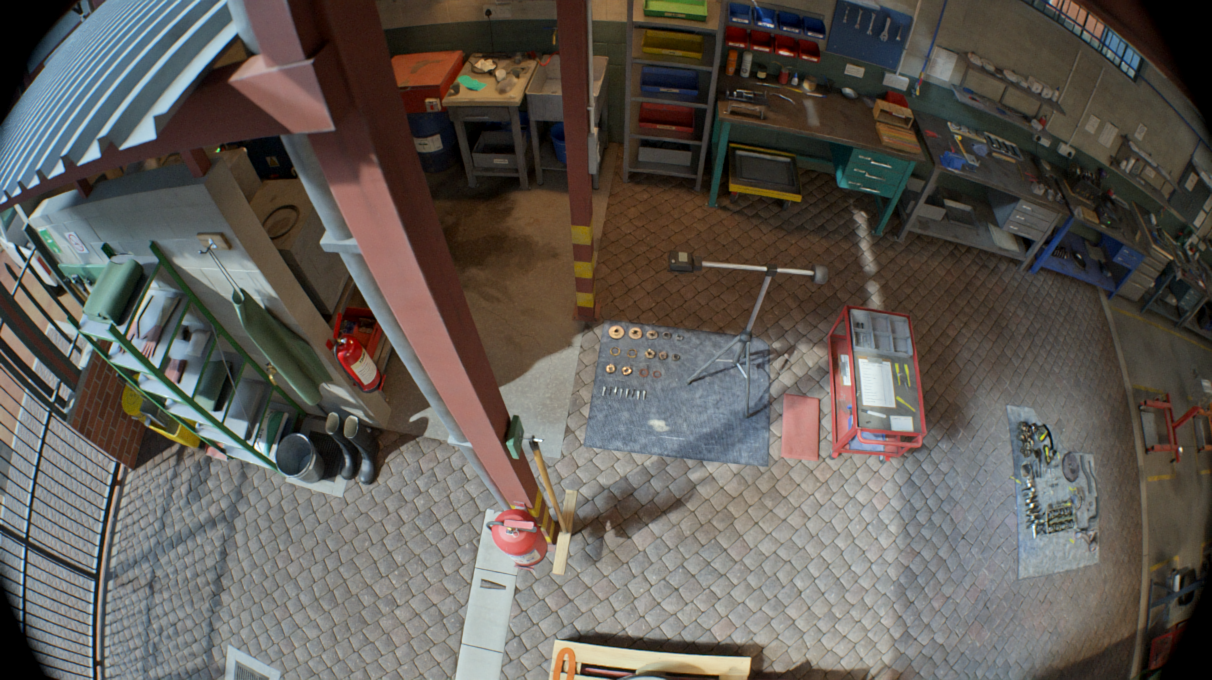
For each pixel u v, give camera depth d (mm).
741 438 3198
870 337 3006
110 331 1508
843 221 4077
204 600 2578
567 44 1923
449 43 3728
